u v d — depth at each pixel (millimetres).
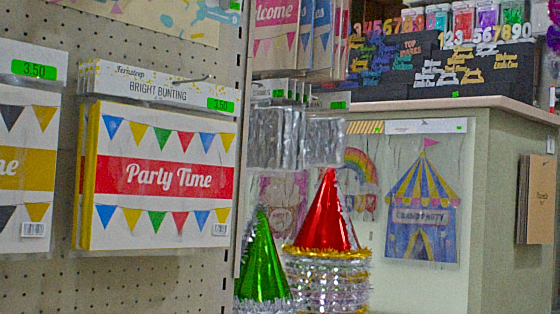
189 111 1106
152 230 999
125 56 1117
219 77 1201
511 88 2402
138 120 978
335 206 1530
